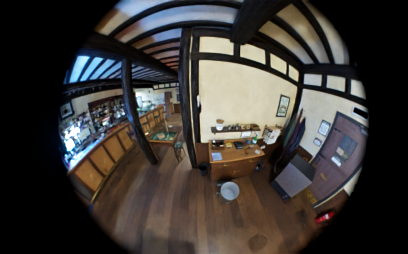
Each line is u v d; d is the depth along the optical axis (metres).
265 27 0.406
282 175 0.982
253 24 0.327
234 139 1.468
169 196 1.012
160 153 2.108
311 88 0.774
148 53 0.983
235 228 0.522
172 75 2.775
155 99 5.746
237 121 1.335
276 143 1.801
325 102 0.494
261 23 0.276
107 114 1.483
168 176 1.450
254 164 1.291
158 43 0.752
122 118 2.308
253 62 0.901
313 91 0.745
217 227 0.568
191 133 1.327
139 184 0.998
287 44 0.518
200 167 1.670
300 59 0.662
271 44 0.725
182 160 1.993
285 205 0.625
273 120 1.427
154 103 5.659
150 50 0.905
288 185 0.786
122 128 1.553
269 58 0.861
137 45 0.560
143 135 1.357
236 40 0.691
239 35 0.572
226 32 0.662
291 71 0.954
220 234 0.441
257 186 1.262
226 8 0.254
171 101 6.069
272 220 0.465
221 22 0.498
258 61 0.904
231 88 1.082
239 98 1.160
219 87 1.061
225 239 0.346
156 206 0.726
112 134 1.116
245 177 1.535
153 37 0.570
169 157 2.024
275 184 1.136
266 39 0.634
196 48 0.764
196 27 0.594
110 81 1.059
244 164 1.218
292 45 0.468
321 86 0.503
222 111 1.227
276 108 1.307
